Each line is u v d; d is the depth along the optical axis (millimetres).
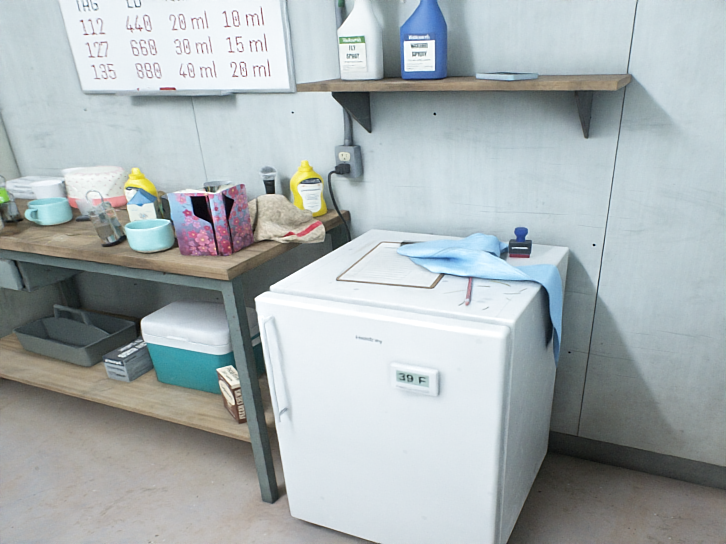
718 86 1378
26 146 2392
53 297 2711
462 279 1457
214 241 1528
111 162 2247
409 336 1281
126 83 2030
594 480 1905
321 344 1393
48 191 1977
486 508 1422
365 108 1713
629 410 1851
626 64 1432
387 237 1789
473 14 1516
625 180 1551
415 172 1775
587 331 1787
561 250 1624
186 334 1899
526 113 1574
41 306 2668
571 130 1549
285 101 1840
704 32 1343
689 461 1845
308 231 1720
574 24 1437
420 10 1435
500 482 1411
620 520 1745
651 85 1431
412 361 1308
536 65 1512
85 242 1702
